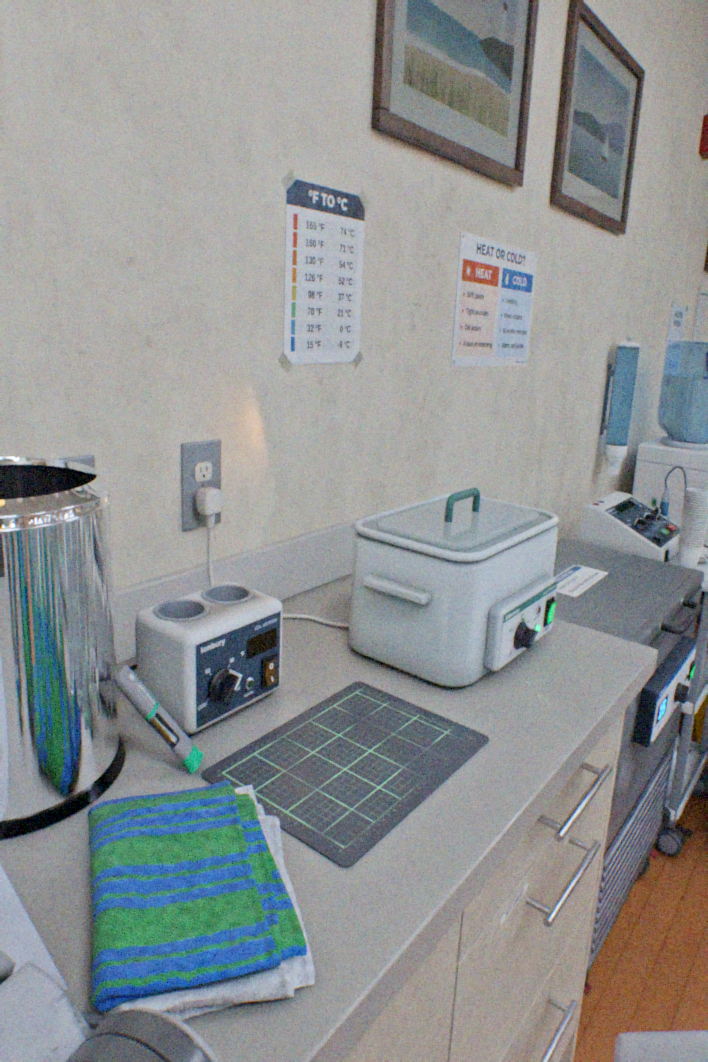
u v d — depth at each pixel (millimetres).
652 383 3107
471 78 1535
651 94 2480
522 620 1087
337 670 1068
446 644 1008
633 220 2552
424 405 1631
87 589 708
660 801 1922
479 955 870
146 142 950
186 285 1044
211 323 1094
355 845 708
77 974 553
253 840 667
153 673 882
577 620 1492
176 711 864
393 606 1052
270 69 1099
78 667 710
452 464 1784
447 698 1008
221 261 1088
